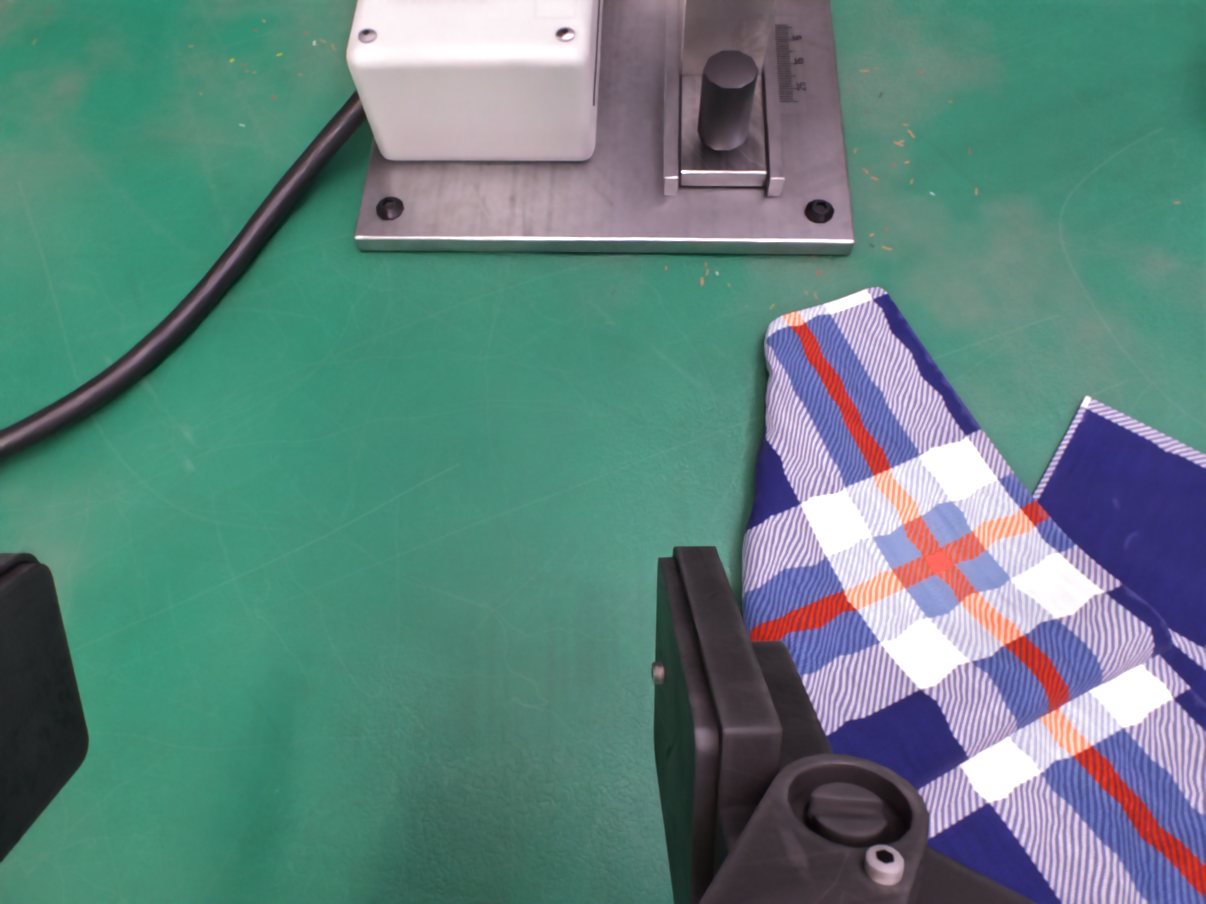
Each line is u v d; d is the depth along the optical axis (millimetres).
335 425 218
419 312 230
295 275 237
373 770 184
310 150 236
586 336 225
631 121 246
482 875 175
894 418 210
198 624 198
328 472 212
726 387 217
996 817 165
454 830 178
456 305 231
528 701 188
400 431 216
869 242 234
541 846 176
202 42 276
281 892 175
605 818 178
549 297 230
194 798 183
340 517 207
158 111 264
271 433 217
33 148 260
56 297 237
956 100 253
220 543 206
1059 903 157
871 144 247
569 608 196
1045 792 167
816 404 207
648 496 206
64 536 208
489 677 191
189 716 190
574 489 208
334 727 188
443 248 236
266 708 190
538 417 216
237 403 221
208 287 228
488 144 233
